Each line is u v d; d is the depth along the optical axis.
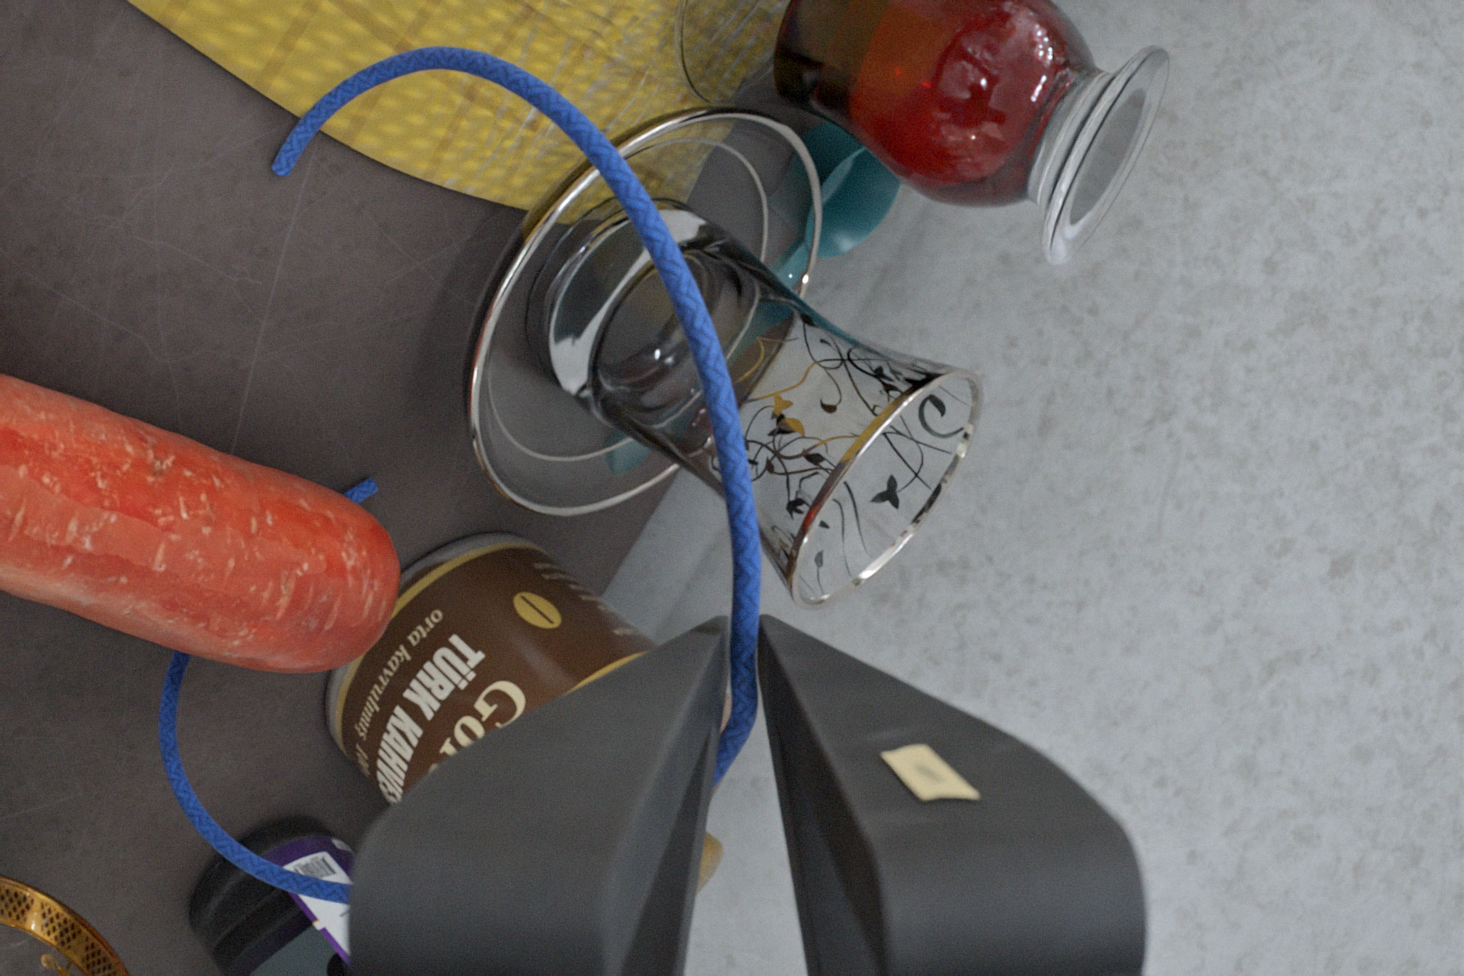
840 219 0.309
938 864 0.070
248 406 0.194
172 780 0.171
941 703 0.102
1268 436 0.276
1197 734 0.271
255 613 0.168
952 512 0.310
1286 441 0.273
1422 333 0.261
